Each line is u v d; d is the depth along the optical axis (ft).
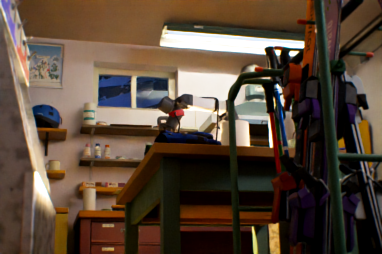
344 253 4.461
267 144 17.347
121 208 14.313
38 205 3.714
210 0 14.996
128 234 10.088
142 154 16.519
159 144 7.220
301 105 5.193
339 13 5.318
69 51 16.861
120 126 15.912
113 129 15.992
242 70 17.843
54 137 15.836
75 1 14.898
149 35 16.797
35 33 16.526
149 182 8.560
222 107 9.894
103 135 16.422
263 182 7.621
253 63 17.520
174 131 9.461
